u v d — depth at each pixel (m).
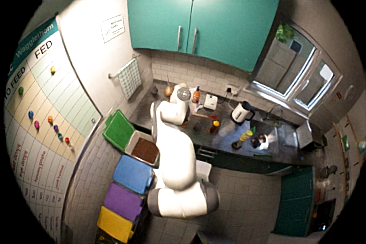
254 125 1.274
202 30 0.540
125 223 0.521
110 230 0.433
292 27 0.467
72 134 0.412
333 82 0.468
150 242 0.865
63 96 0.318
